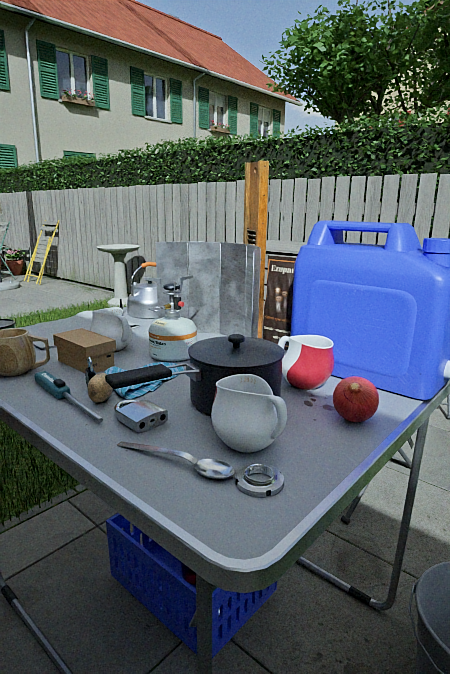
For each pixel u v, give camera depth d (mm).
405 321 723
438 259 721
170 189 4211
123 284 4485
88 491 1574
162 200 4319
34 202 6126
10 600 1098
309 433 636
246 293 1042
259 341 755
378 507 1505
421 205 2716
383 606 1083
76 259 5675
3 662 959
